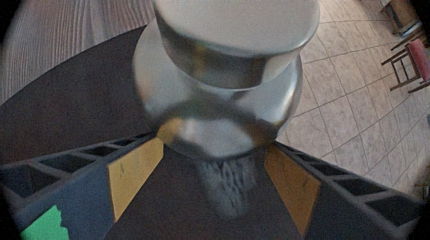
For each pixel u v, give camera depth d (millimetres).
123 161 55
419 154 1427
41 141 266
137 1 335
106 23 320
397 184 1323
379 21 1728
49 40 303
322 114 1362
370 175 1310
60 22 314
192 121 69
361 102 1428
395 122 1446
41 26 308
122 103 296
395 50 1665
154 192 275
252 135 73
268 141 80
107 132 285
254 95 69
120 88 300
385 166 1342
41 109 277
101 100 293
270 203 287
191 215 274
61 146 271
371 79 1496
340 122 1367
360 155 1334
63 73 295
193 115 68
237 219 278
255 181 292
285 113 76
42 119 274
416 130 1479
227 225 275
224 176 289
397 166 1358
